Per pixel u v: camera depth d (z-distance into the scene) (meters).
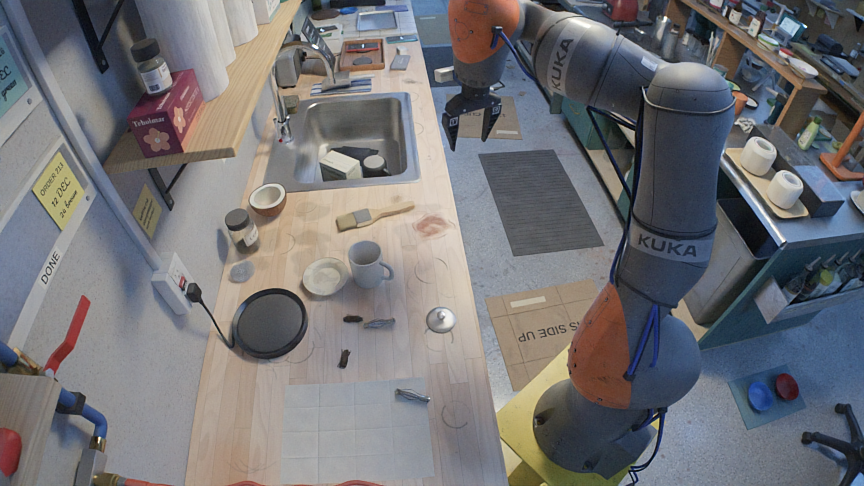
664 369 0.592
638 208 0.596
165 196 0.773
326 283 1.031
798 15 2.941
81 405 0.427
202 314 0.914
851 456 1.289
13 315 0.357
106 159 0.580
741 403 1.655
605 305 0.637
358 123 1.686
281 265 1.072
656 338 0.573
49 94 0.433
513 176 2.709
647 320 0.586
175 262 0.752
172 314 0.776
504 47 0.731
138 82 0.674
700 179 0.500
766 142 1.302
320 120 1.654
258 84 0.714
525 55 3.651
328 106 1.617
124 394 0.577
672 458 1.529
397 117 1.666
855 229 1.162
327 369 0.885
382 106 1.644
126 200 0.643
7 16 0.343
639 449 0.761
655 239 0.571
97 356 0.526
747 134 1.530
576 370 0.658
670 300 0.576
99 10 0.533
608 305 0.631
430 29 4.377
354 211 1.177
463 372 0.882
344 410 0.824
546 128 3.093
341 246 1.115
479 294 2.116
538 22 0.718
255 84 0.713
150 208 0.722
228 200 1.132
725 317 1.511
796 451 1.464
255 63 0.774
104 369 0.538
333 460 0.754
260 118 1.456
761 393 1.664
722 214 1.567
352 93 1.648
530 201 2.556
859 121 1.203
